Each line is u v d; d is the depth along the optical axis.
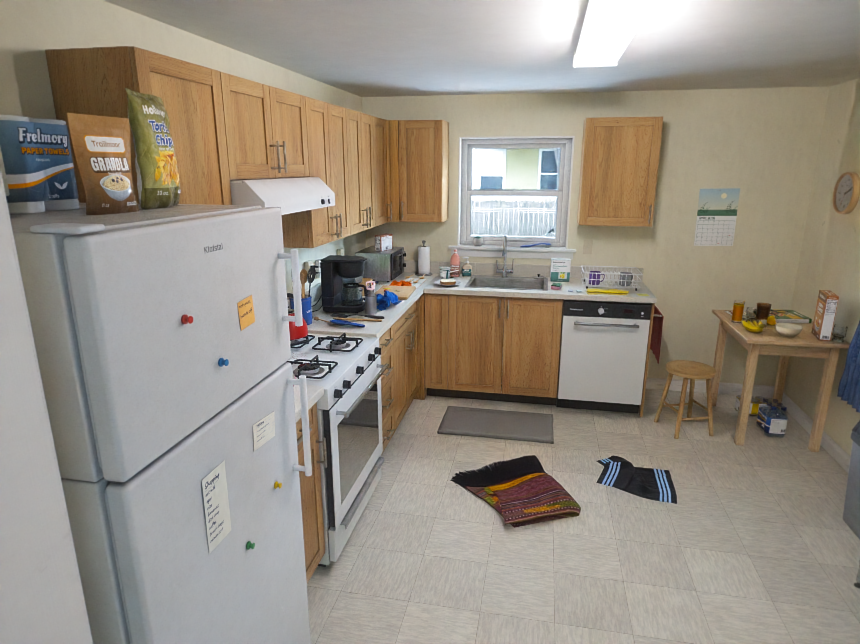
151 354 1.132
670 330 4.587
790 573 2.583
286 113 2.637
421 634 2.244
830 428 3.687
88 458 1.078
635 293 4.061
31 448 0.631
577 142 4.354
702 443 3.797
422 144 4.292
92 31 1.879
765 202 4.209
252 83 2.311
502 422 4.081
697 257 4.402
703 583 2.520
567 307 4.060
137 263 1.079
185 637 1.298
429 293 4.265
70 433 1.070
